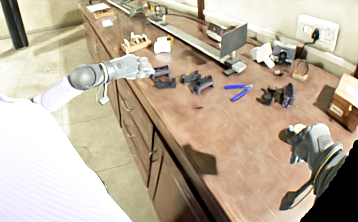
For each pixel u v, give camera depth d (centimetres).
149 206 60.5
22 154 19.5
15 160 18.2
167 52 90.1
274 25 56.6
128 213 59.7
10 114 28.7
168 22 129.7
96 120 156.8
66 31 447.1
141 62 53.3
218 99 46.8
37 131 24.9
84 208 11.4
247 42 68.7
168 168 43.5
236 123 33.9
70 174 16.7
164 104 55.6
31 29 478.9
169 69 70.4
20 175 15.7
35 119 28.1
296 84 29.6
